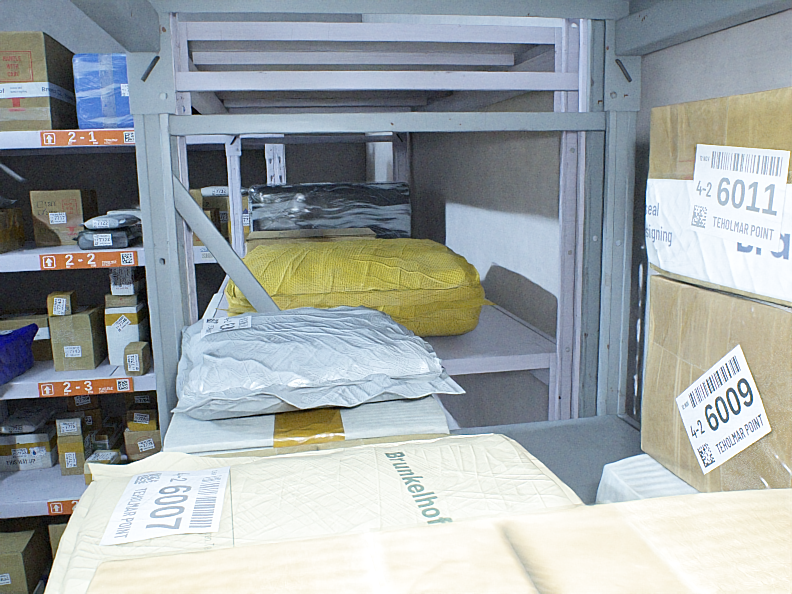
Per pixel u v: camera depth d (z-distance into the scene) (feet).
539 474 0.868
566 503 0.797
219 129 2.260
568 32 2.696
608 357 2.515
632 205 2.424
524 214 3.706
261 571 0.346
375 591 0.327
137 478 0.879
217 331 1.711
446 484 0.838
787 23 1.724
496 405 4.378
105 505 0.807
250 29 2.508
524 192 3.688
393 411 1.561
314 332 1.664
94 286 9.603
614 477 1.184
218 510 0.781
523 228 3.733
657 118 1.135
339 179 9.929
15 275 9.391
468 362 2.888
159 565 0.348
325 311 1.949
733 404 0.981
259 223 4.995
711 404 1.031
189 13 9.183
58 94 7.721
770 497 0.413
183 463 0.948
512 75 2.573
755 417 0.936
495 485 0.842
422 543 0.366
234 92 4.356
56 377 7.922
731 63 1.955
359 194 5.109
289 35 2.535
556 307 3.341
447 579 0.335
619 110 2.346
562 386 2.965
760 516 0.389
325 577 0.338
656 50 2.211
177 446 1.388
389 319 1.813
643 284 2.521
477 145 4.489
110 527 0.751
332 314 1.857
